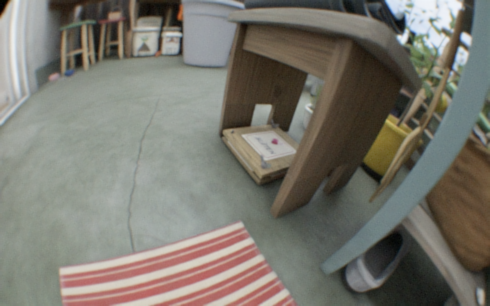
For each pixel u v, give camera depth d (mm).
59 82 674
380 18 157
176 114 553
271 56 281
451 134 88
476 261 71
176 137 454
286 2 194
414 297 204
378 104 257
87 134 372
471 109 65
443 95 320
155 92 677
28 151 236
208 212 304
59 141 315
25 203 151
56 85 629
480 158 84
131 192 288
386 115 310
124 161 341
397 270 261
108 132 402
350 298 216
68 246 162
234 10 976
